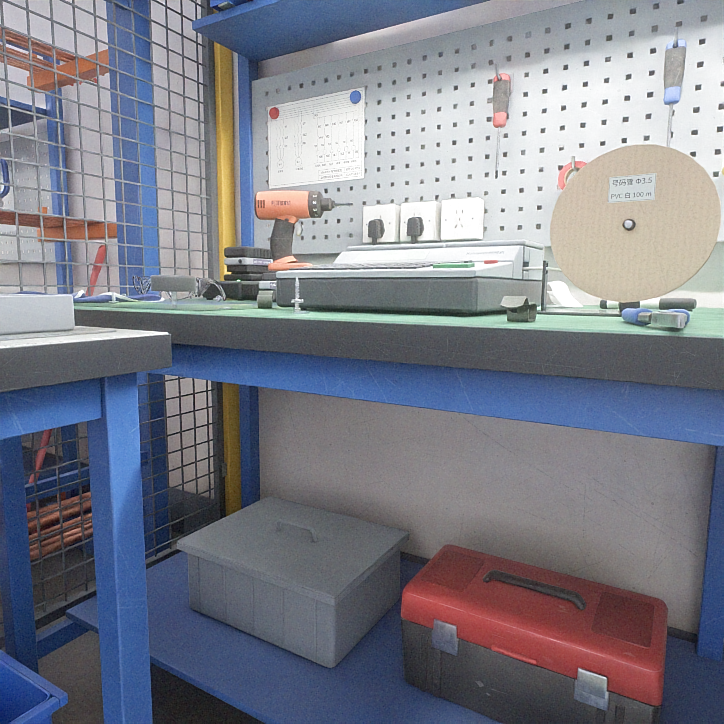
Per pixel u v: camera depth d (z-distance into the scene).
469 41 1.165
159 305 0.868
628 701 0.762
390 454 1.437
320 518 1.270
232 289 1.251
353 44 1.365
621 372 0.427
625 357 0.424
